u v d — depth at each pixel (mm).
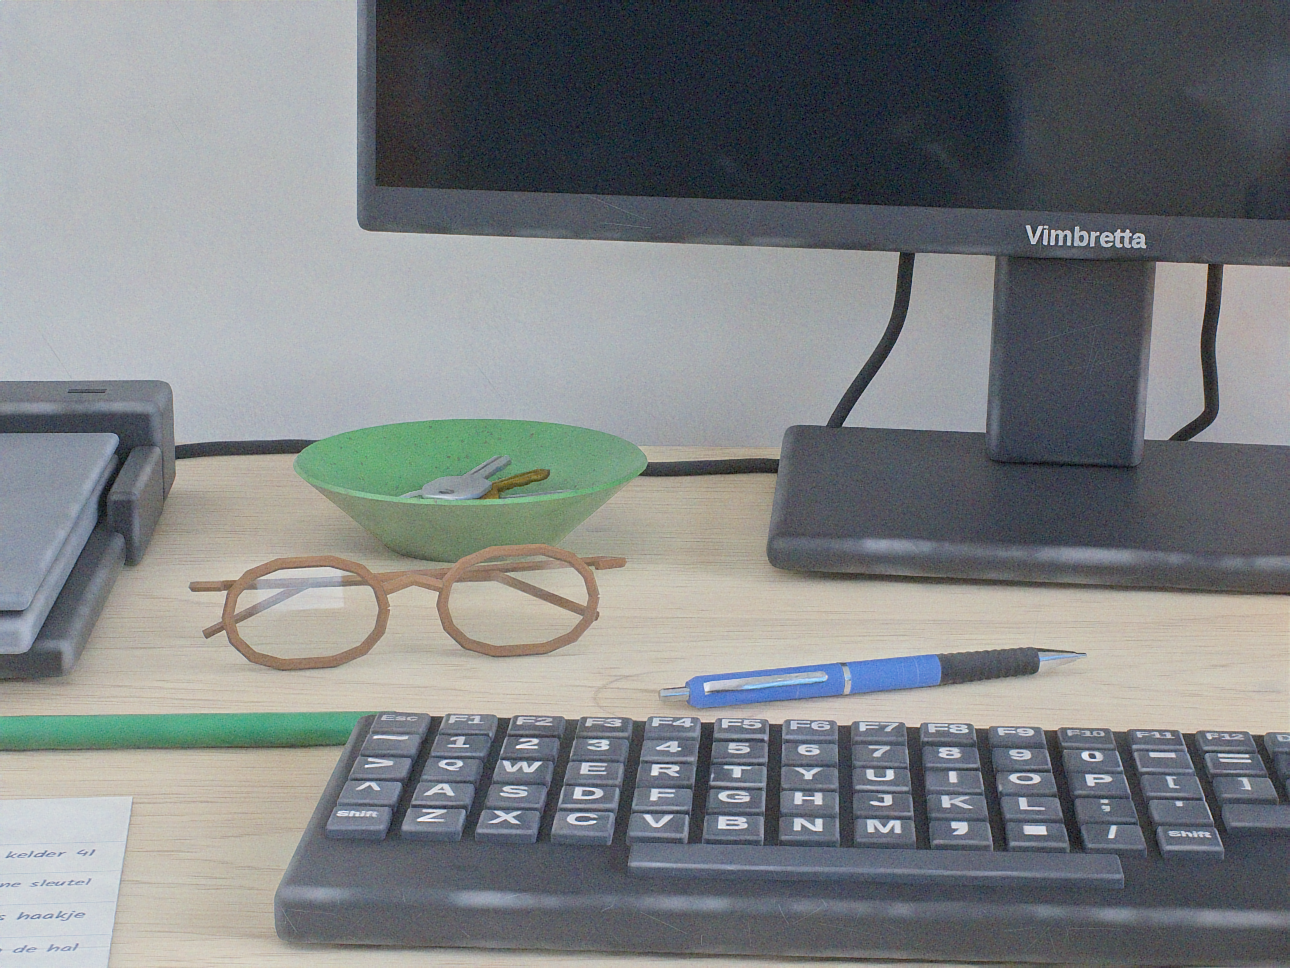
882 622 979
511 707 890
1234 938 691
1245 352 1234
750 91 1064
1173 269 1226
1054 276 1107
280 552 1061
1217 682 917
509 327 1238
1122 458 1122
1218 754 788
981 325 1233
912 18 1053
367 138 1080
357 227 1230
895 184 1068
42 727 845
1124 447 1120
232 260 1234
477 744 795
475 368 1243
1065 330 1111
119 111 1220
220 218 1230
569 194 1079
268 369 1245
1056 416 1120
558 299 1235
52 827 785
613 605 997
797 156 1068
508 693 903
